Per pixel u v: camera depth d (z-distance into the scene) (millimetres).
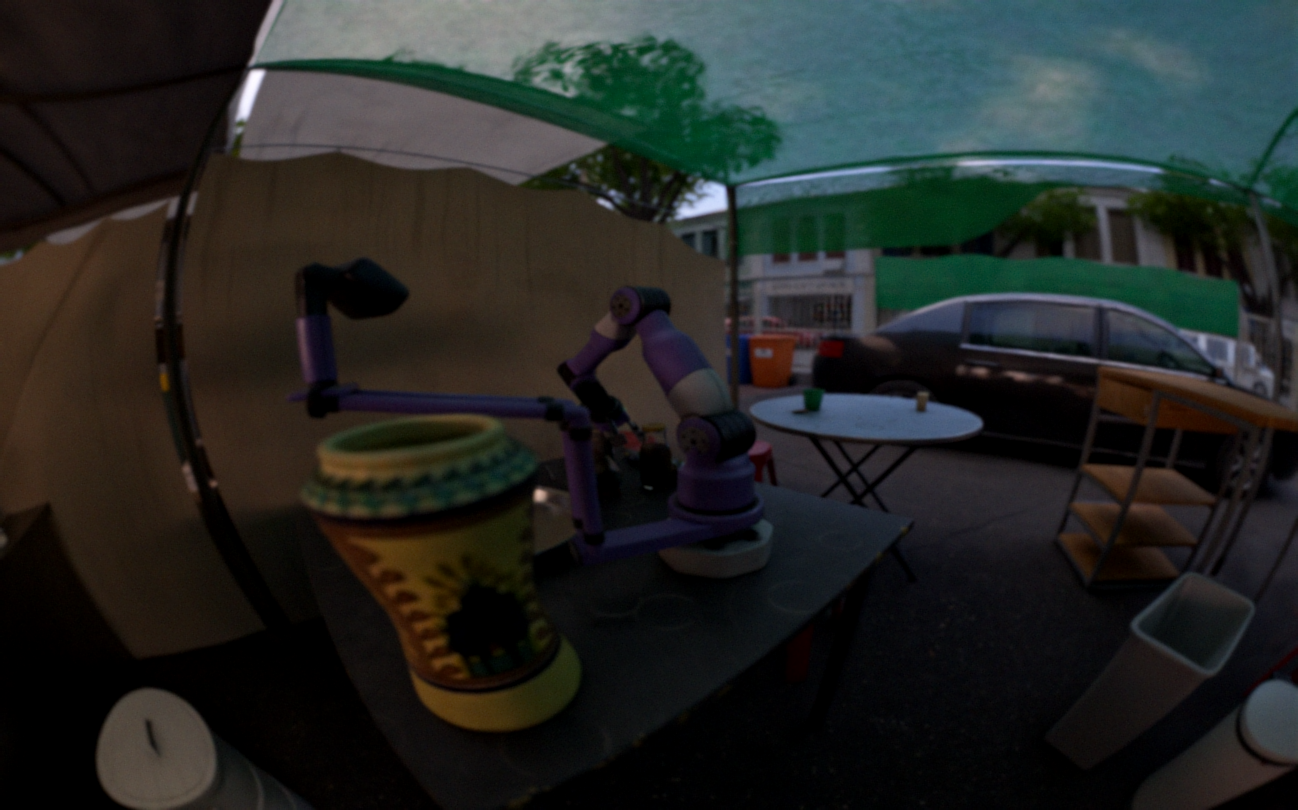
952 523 1962
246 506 983
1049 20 297
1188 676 338
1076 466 2638
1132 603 1089
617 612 469
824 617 1336
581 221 1627
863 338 3348
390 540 211
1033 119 909
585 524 449
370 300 350
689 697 335
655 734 295
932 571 1560
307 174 883
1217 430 930
